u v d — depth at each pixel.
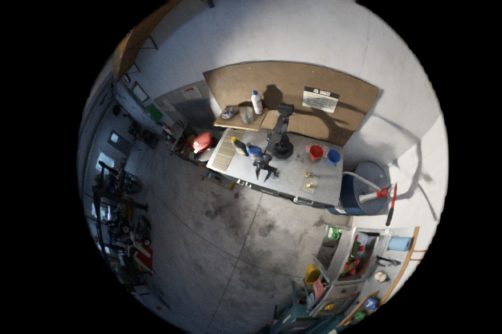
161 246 1.532
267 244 1.459
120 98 1.093
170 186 2.153
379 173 0.795
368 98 0.428
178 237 1.630
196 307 0.720
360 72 0.334
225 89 0.817
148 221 1.785
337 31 0.193
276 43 0.394
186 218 1.791
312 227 1.456
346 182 0.981
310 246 1.333
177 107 1.258
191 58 0.538
